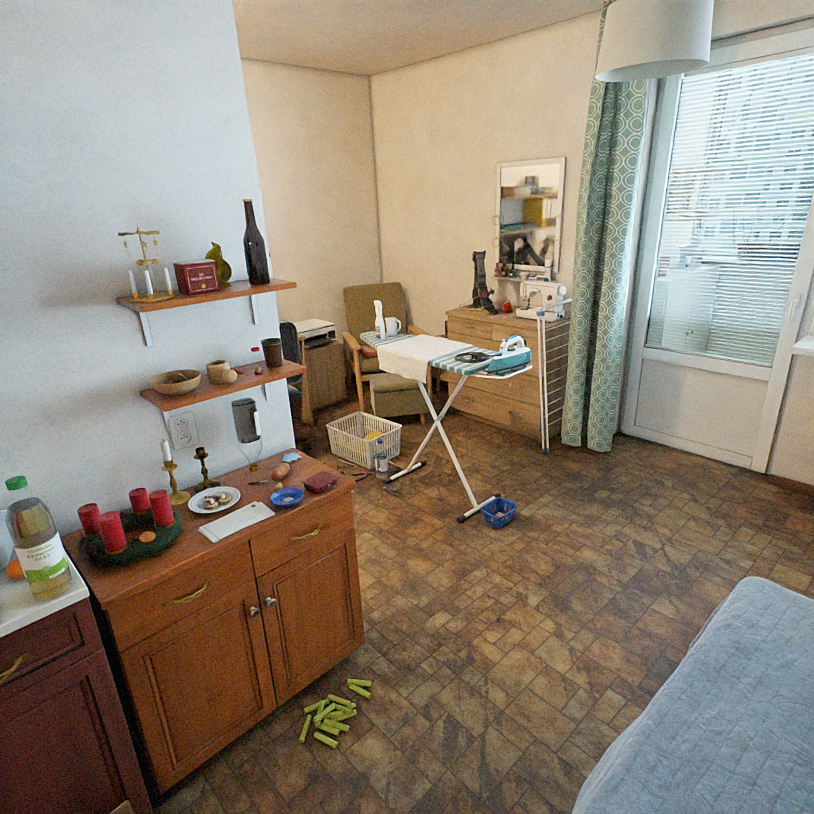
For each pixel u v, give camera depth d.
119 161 1.524
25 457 1.542
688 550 2.705
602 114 3.035
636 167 2.972
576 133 3.509
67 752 1.359
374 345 3.143
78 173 1.468
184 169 1.641
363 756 1.795
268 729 1.900
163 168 1.602
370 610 2.400
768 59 2.796
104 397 1.641
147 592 1.452
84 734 1.377
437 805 1.650
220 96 1.664
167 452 1.731
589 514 3.022
